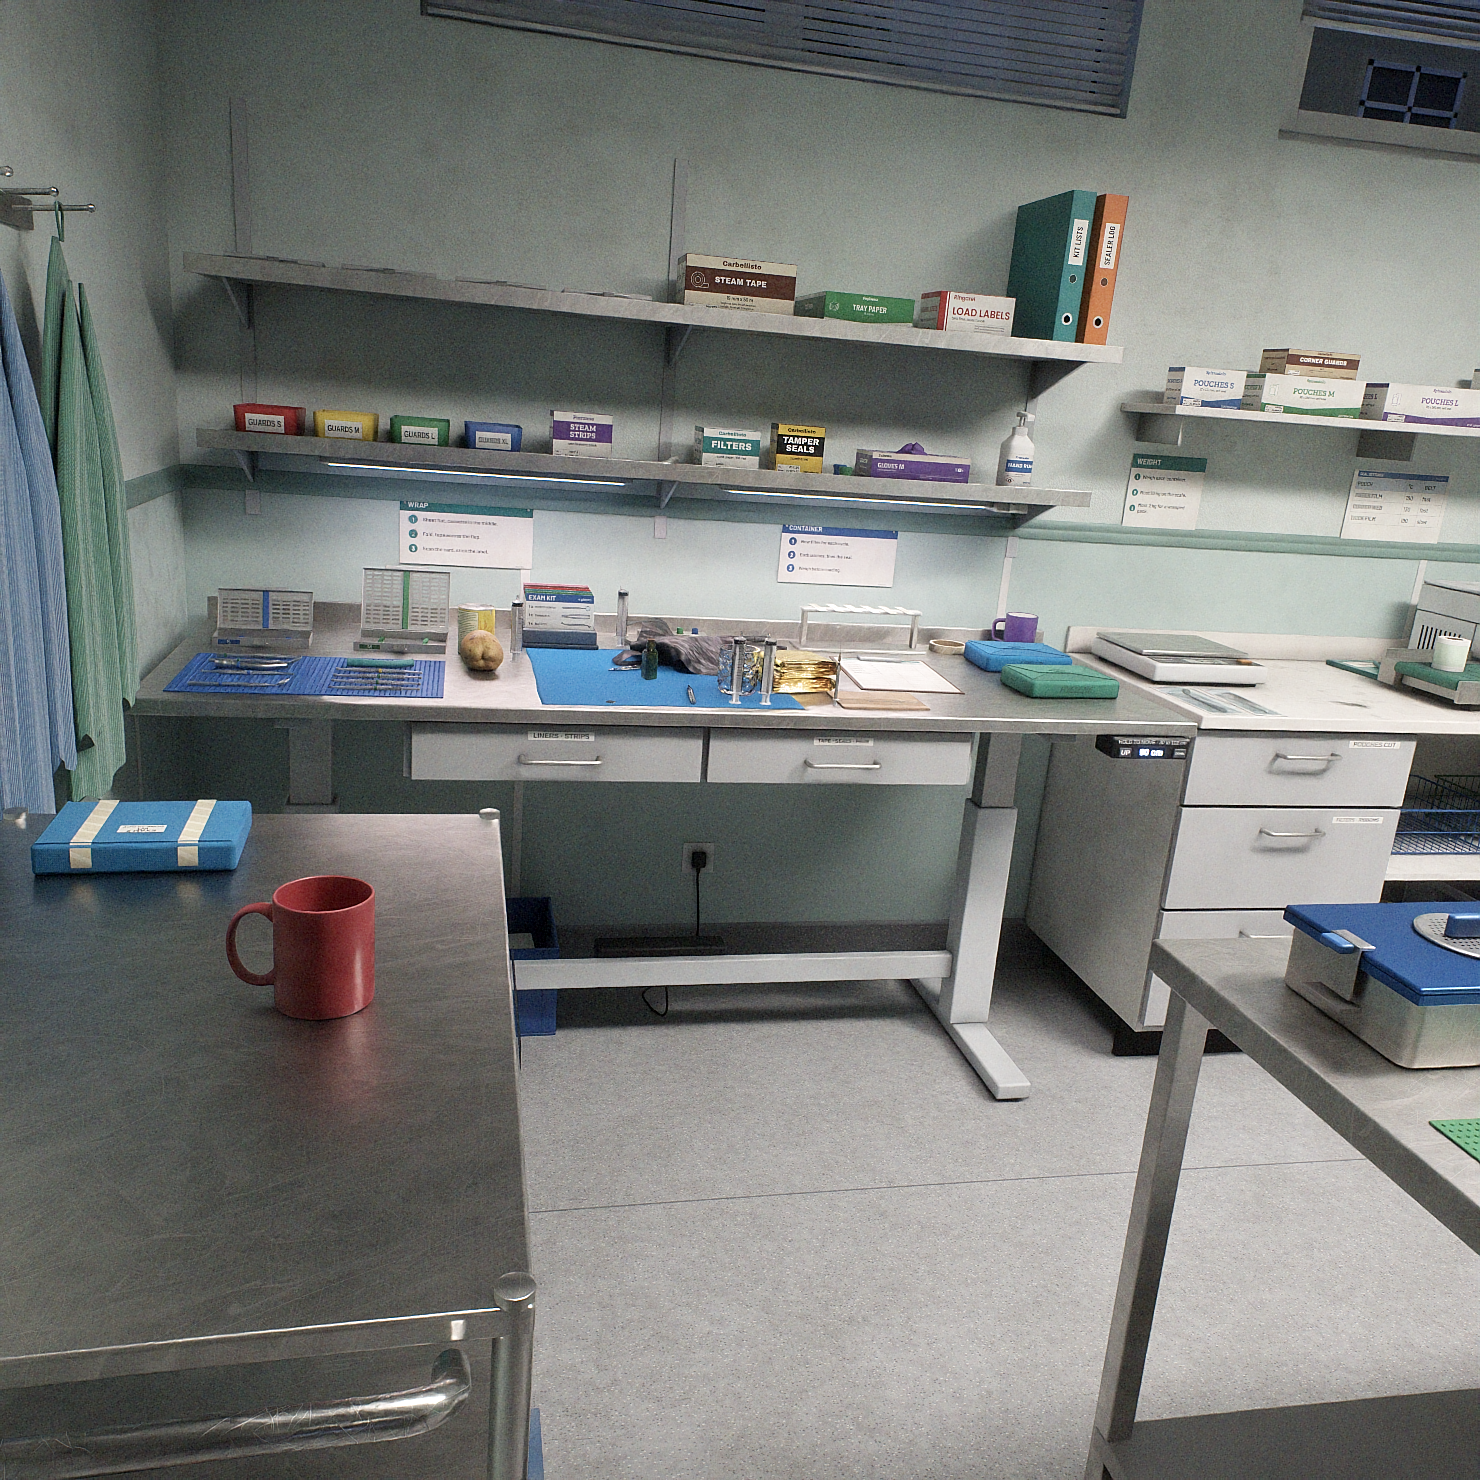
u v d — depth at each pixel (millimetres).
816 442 2826
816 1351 2007
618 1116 2596
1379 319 3232
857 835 3325
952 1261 2243
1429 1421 1716
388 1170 854
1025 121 2902
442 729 2219
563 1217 2273
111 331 2188
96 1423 1101
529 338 2799
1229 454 3247
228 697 2123
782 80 2765
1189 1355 2072
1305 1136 2746
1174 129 2982
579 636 2726
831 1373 1965
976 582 3195
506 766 2263
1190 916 2850
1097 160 2963
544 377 2829
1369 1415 1715
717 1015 3047
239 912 1044
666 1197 2351
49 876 1275
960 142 2883
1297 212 3105
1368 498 3364
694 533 3002
